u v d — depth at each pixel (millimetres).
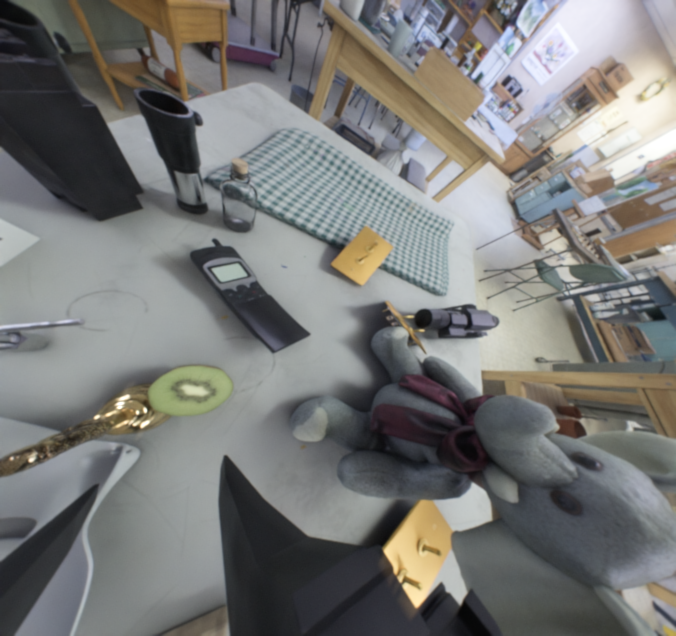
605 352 2273
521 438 116
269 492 182
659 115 3855
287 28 1913
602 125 4132
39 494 127
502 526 137
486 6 3244
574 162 3307
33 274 171
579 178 3177
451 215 625
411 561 190
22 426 131
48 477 133
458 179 1287
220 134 332
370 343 296
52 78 123
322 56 2746
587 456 125
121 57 1222
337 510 198
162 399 148
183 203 241
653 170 3792
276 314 221
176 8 742
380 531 207
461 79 904
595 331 2432
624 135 4117
